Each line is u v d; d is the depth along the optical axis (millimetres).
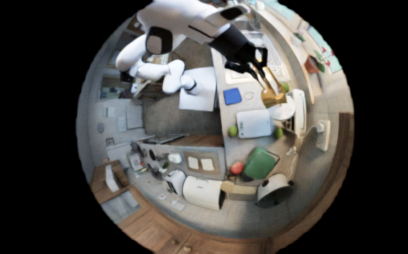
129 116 1829
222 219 441
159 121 2112
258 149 480
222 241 125
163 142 1118
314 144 258
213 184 645
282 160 492
